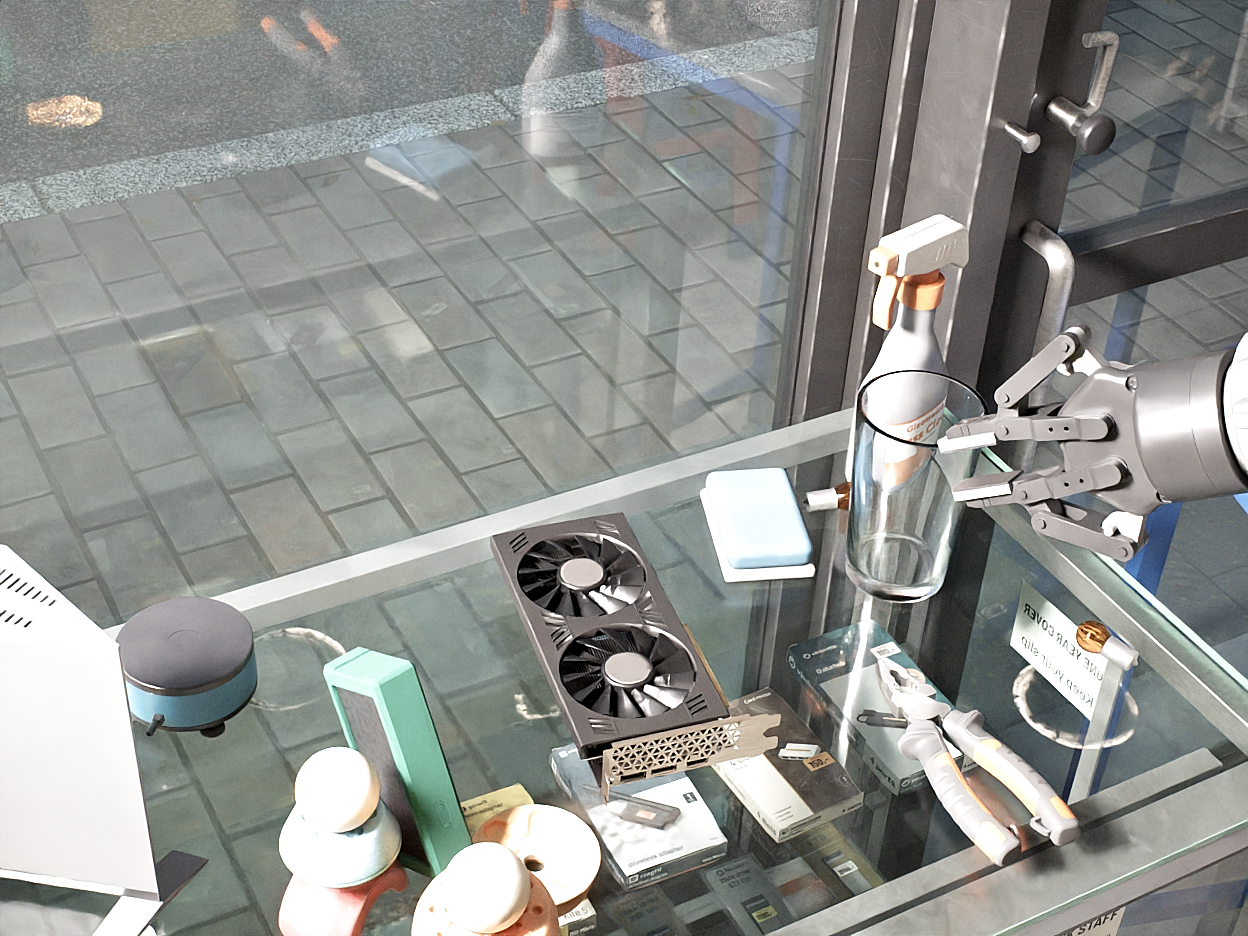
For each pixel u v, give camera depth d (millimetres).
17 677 982
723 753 1192
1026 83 1513
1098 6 1523
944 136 1572
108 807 1035
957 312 1632
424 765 1066
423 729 1063
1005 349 1714
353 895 1062
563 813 1135
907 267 1307
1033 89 1521
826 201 1641
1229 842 1196
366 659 1082
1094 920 1222
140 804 1029
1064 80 1552
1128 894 1165
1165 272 1768
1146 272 1753
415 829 1085
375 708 1060
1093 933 1233
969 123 1537
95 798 1032
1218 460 928
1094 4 1519
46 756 1017
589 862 1106
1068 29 1520
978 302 1638
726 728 1180
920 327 1363
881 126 1615
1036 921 1122
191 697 1173
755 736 1192
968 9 1499
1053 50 1526
